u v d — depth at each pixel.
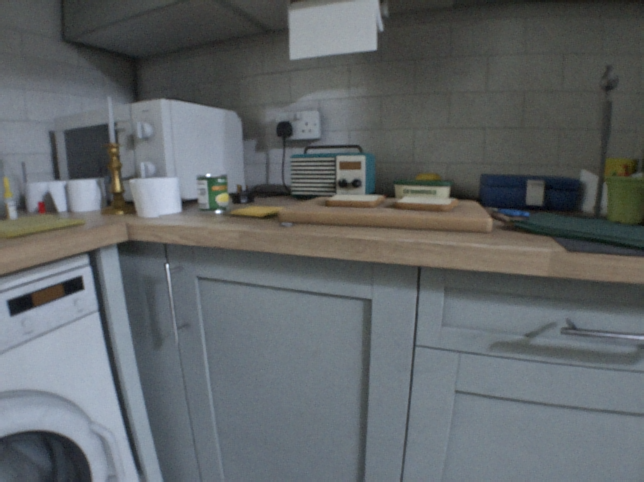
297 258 0.599
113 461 0.640
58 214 0.807
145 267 0.738
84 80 1.132
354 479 0.673
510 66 0.887
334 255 0.529
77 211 0.845
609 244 0.431
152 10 0.890
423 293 0.534
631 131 0.811
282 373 0.675
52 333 0.603
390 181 1.075
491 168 0.964
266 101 1.163
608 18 0.770
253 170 1.237
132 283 0.765
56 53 1.022
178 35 1.098
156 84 1.309
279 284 0.623
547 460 0.523
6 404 0.495
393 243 0.493
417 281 0.537
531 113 0.895
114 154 0.779
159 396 0.822
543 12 0.825
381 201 0.711
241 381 0.720
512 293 0.493
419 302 0.539
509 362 0.507
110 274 0.690
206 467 0.823
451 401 0.554
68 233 0.565
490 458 0.559
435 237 0.496
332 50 0.818
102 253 0.669
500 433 0.543
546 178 0.738
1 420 0.474
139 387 0.773
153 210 0.715
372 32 0.777
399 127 1.030
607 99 0.596
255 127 1.198
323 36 0.818
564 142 0.880
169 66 1.270
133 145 0.875
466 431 0.564
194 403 0.780
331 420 0.659
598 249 0.411
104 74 1.204
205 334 0.727
